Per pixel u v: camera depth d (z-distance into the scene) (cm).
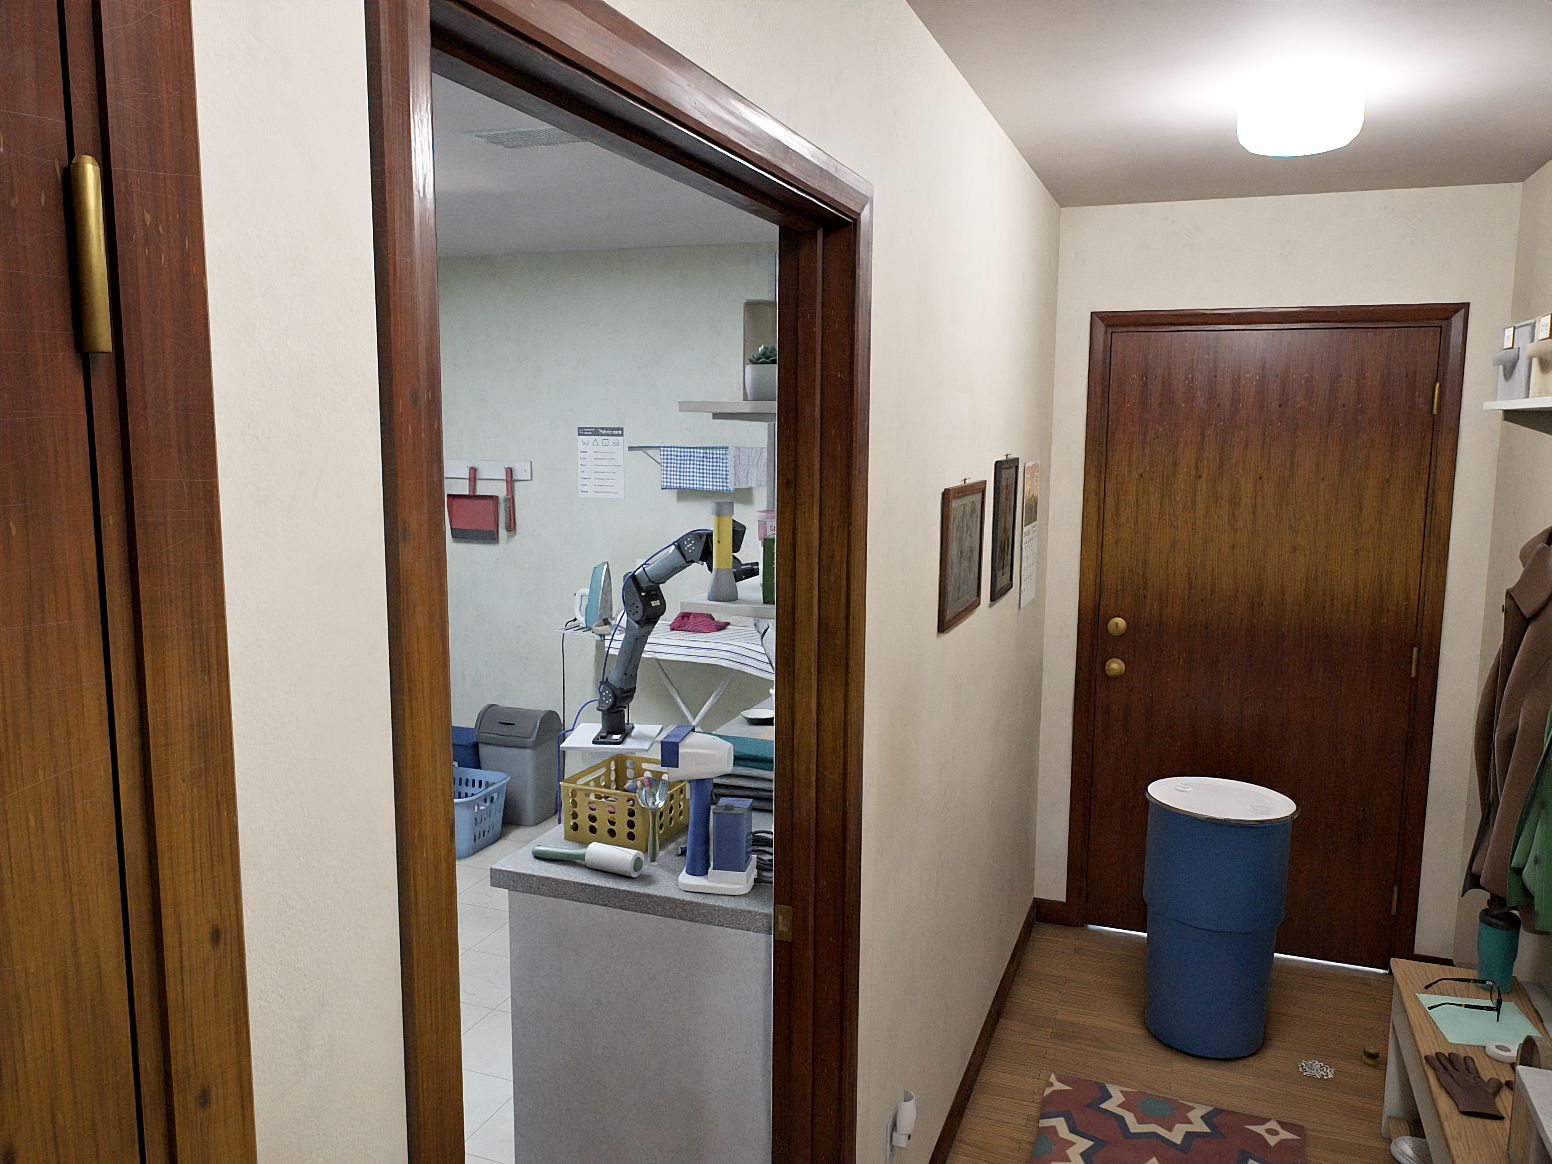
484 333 510.3
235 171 66.1
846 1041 191.7
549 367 500.9
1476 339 344.4
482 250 488.7
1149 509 382.9
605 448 495.6
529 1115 224.1
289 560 71.6
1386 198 348.1
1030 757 385.3
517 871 218.1
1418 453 353.4
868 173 179.8
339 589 75.8
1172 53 220.8
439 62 93.1
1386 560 360.1
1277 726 377.2
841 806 185.5
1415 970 278.2
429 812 83.6
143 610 61.2
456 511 523.6
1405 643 361.1
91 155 57.7
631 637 296.1
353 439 76.3
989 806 315.3
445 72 99.6
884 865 212.5
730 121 126.8
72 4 56.4
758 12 135.8
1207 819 312.0
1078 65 228.7
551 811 515.7
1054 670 400.5
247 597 68.6
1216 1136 287.3
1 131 53.5
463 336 514.3
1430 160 308.7
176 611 62.6
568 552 508.9
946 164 227.8
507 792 504.3
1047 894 411.1
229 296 66.2
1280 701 376.0
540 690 522.9
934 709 244.6
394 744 81.5
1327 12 198.2
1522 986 271.5
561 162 319.1
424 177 79.7
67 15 56.2
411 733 81.3
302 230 71.1
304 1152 75.7
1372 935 374.9
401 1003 84.2
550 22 93.2
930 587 234.9
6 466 54.6
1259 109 237.9
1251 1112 299.1
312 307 72.2
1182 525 379.9
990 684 306.3
